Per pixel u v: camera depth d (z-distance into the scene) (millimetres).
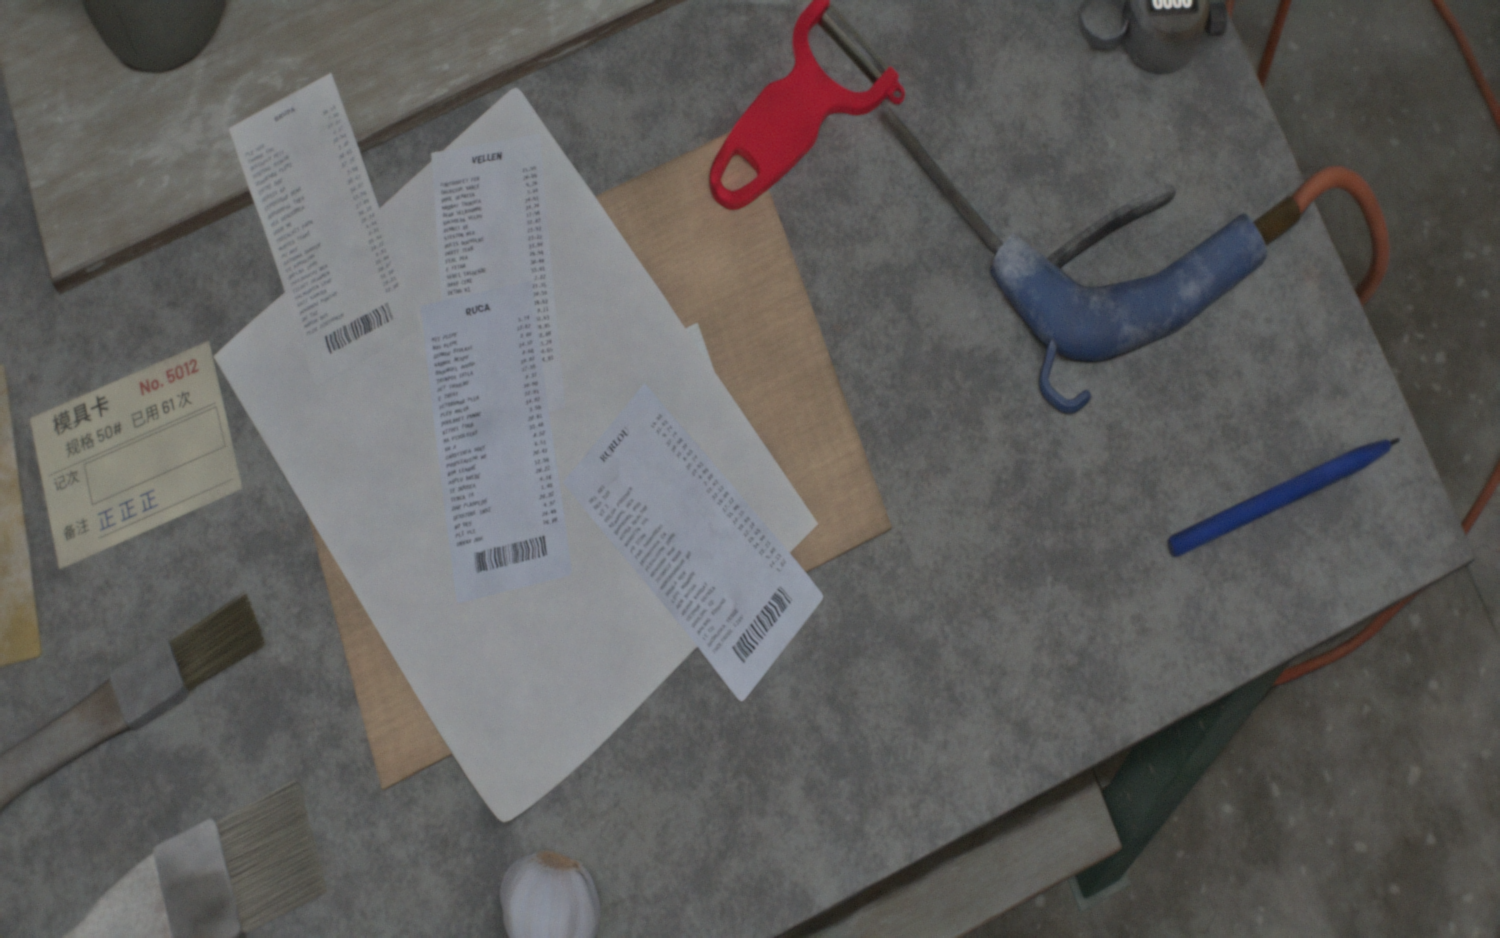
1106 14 1101
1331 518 1011
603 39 1101
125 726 978
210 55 1084
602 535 1010
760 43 1099
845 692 988
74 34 1089
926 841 965
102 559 1014
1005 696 986
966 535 1012
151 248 1062
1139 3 1065
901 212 1067
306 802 975
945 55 1095
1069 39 1097
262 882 953
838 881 960
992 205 1067
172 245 1067
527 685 987
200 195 1059
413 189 1074
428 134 1085
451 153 1080
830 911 1554
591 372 1036
